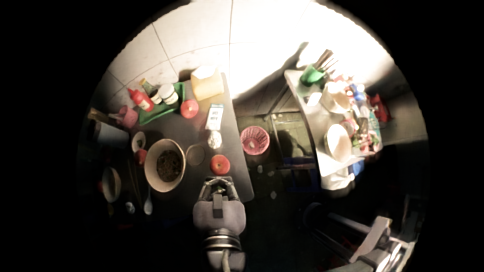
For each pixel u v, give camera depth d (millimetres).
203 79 325
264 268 1106
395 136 685
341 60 335
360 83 518
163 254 908
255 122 1094
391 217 1162
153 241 893
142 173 345
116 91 171
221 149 403
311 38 236
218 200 162
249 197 418
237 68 431
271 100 850
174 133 372
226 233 142
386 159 1645
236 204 188
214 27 167
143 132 343
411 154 1222
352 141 498
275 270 1129
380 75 302
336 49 262
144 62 165
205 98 386
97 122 106
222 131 403
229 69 426
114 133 212
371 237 356
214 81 328
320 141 469
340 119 500
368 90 589
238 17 143
